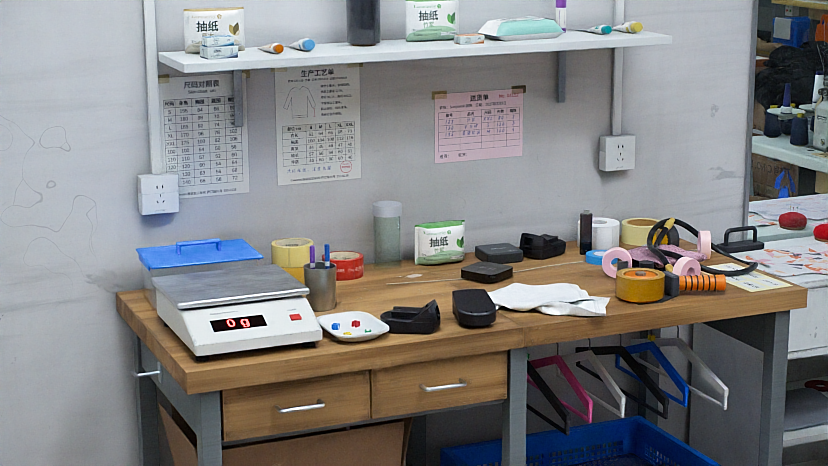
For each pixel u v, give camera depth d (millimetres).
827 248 4089
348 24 3510
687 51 3987
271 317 3085
